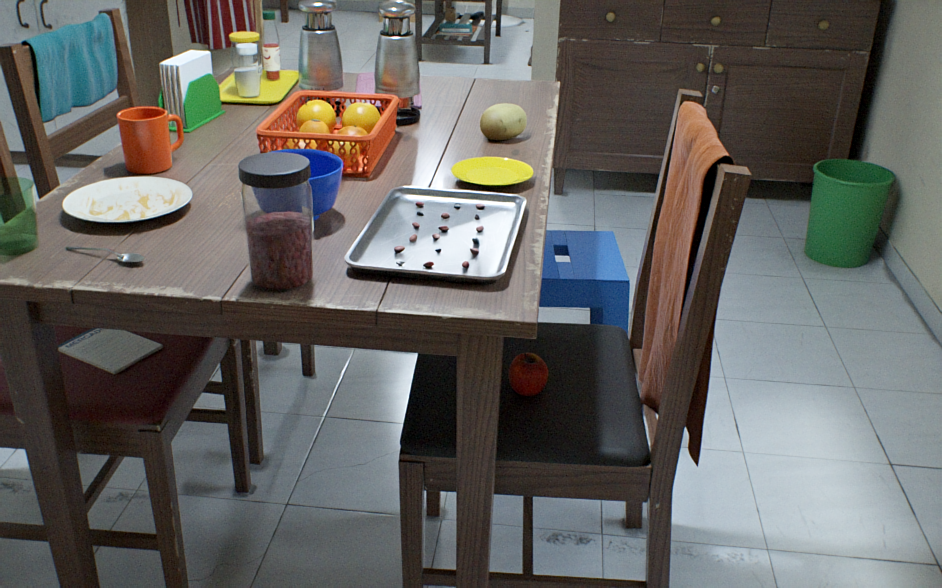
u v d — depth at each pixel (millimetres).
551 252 2077
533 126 1891
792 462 2154
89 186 1493
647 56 3353
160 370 1588
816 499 2037
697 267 1276
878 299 2904
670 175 1499
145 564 1826
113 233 1376
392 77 1832
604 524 1953
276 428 2240
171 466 1547
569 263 2027
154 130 1571
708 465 2139
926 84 2917
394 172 1632
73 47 1963
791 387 2441
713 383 2453
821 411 2343
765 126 3413
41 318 1319
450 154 1725
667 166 1596
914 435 2257
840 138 3398
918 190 2923
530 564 1569
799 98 3354
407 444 1428
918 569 1849
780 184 3818
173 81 1790
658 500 1434
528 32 6461
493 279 1236
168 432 1523
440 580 1546
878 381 2474
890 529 1953
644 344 1621
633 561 1857
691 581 1810
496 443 1329
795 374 2499
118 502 1989
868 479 2102
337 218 1441
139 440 1512
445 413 1486
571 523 1954
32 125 1835
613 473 1426
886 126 3254
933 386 2456
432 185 1578
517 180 1573
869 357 2586
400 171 1638
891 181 2982
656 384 1529
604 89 3424
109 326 1311
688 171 1364
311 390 2391
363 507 1989
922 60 2964
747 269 3084
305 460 2130
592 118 3477
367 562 1842
